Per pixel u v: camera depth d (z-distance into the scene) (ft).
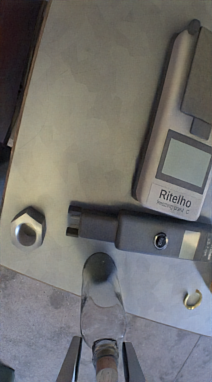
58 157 0.620
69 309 4.241
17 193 0.638
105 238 0.633
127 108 0.599
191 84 0.475
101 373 0.402
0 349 4.427
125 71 0.575
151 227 0.627
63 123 0.598
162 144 0.534
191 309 0.783
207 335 0.845
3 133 1.093
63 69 0.563
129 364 0.419
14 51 0.912
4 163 0.832
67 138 0.609
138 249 0.642
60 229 0.676
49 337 4.399
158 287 0.757
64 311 4.246
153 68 0.577
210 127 0.503
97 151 0.624
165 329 4.559
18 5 0.794
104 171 0.640
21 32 0.916
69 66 0.562
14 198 0.642
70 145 0.614
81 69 0.566
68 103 0.586
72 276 0.722
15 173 0.623
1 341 4.368
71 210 0.611
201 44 0.454
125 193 0.661
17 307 4.158
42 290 4.090
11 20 0.783
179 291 0.769
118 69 0.572
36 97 0.576
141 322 4.452
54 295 4.135
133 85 0.585
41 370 4.649
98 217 0.618
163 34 0.556
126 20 0.542
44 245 0.686
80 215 0.621
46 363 4.596
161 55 0.570
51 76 0.565
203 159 0.545
